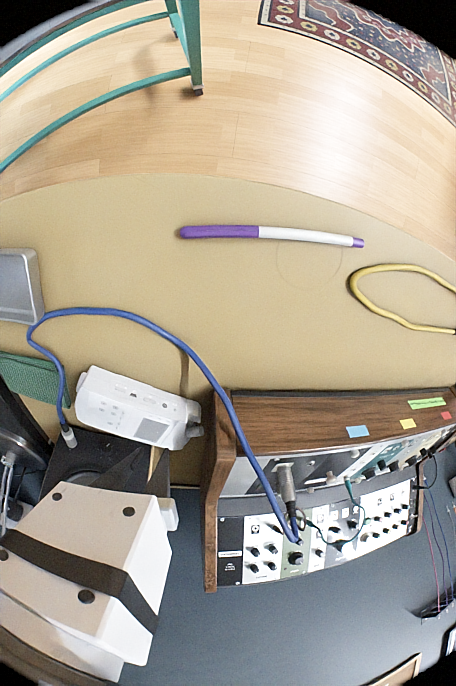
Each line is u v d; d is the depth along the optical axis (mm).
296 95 430
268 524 287
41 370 218
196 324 206
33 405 278
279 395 253
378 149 533
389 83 265
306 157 608
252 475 238
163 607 274
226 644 207
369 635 160
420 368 265
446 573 223
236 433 195
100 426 246
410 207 679
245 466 219
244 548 269
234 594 316
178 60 318
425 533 373
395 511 297
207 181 129
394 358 247
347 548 261
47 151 489
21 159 469
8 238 131
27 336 193
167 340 215
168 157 607
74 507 85
